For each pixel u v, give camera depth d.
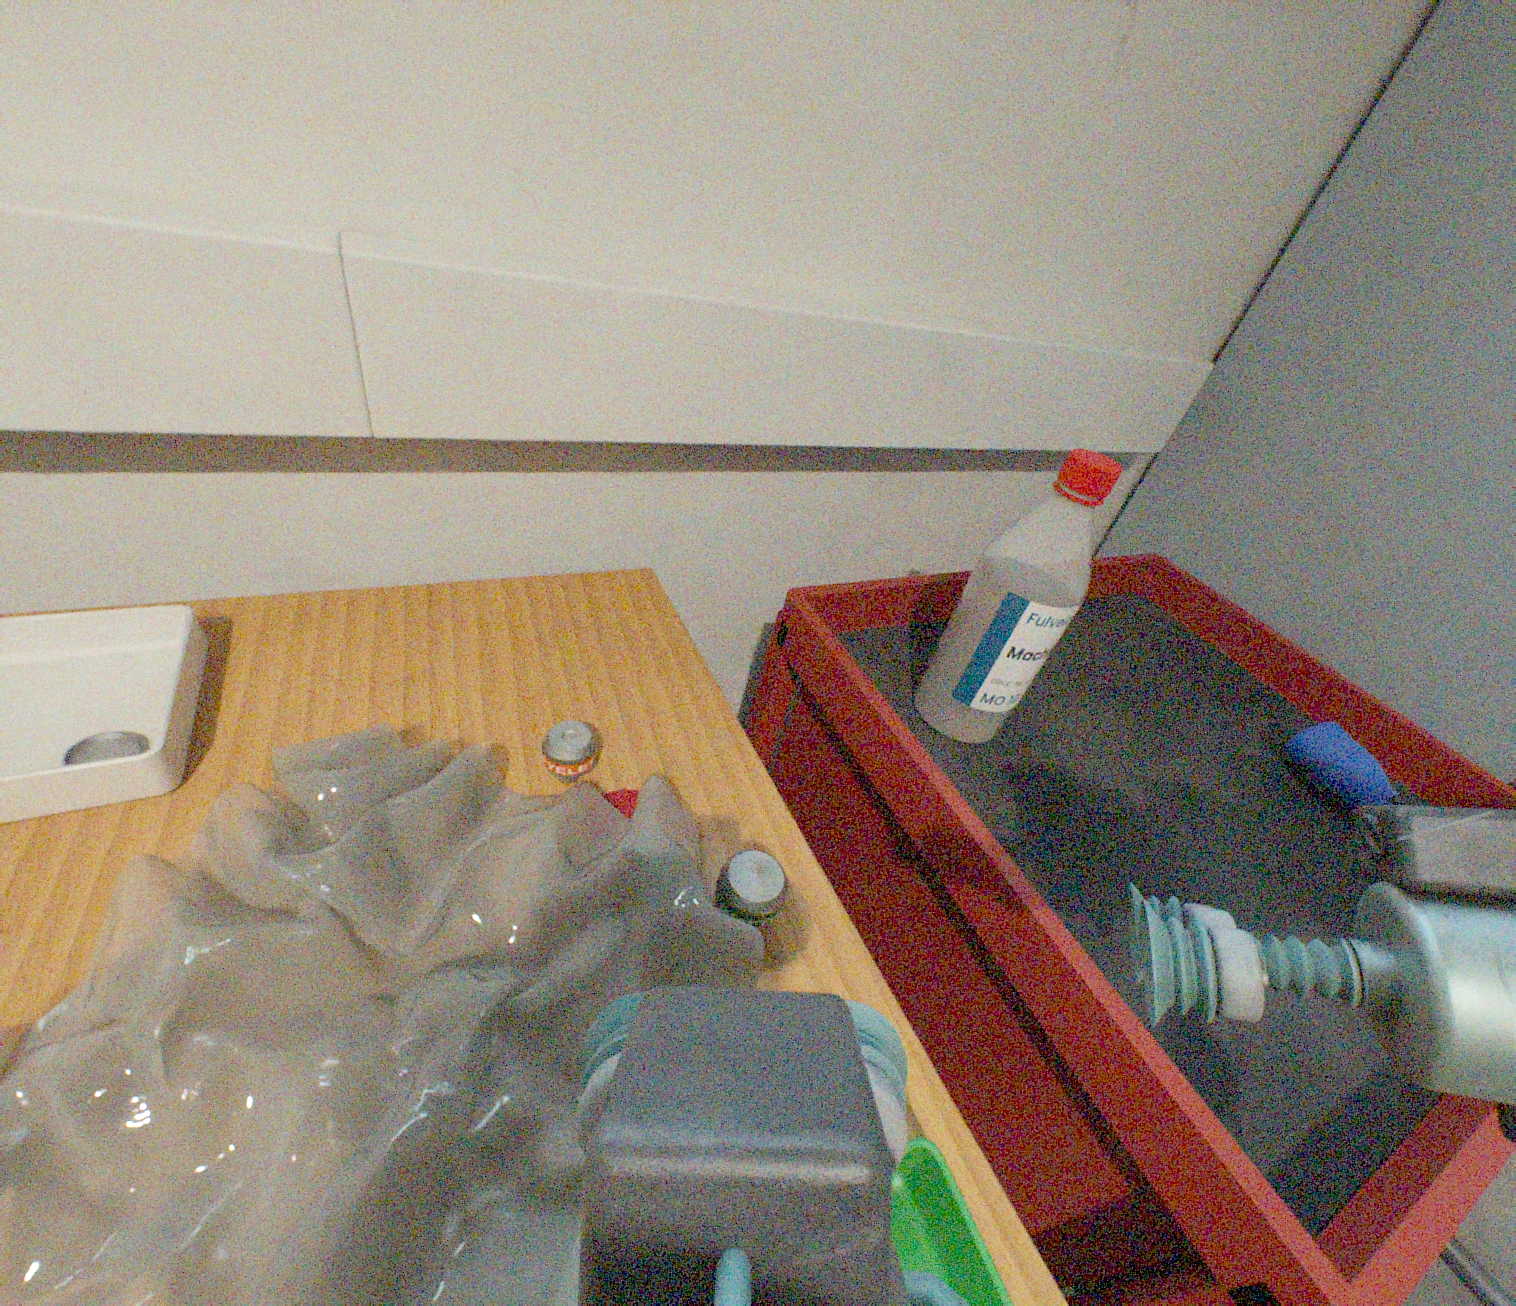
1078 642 0.604
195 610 0.376
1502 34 0.525
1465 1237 1.068
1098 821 0.431
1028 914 0.319
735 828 0.340
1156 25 0.475
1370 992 0.174
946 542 0.762
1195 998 0.172
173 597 0.443
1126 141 0.525
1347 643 0.666
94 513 0.393
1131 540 0.852
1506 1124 0.163
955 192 0.492
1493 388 0.554
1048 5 0.436
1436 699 0.612
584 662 0.412
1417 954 0.163
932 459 0.665
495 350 0.386
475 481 0.479
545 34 0.342
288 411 0.362
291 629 0.381
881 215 0.480
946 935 0.416
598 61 0.358
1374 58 0.576
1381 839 0.181
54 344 0.305
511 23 0.334
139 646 0.342
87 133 0.299
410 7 0.316
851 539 0.690
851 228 0.476
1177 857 0.421
